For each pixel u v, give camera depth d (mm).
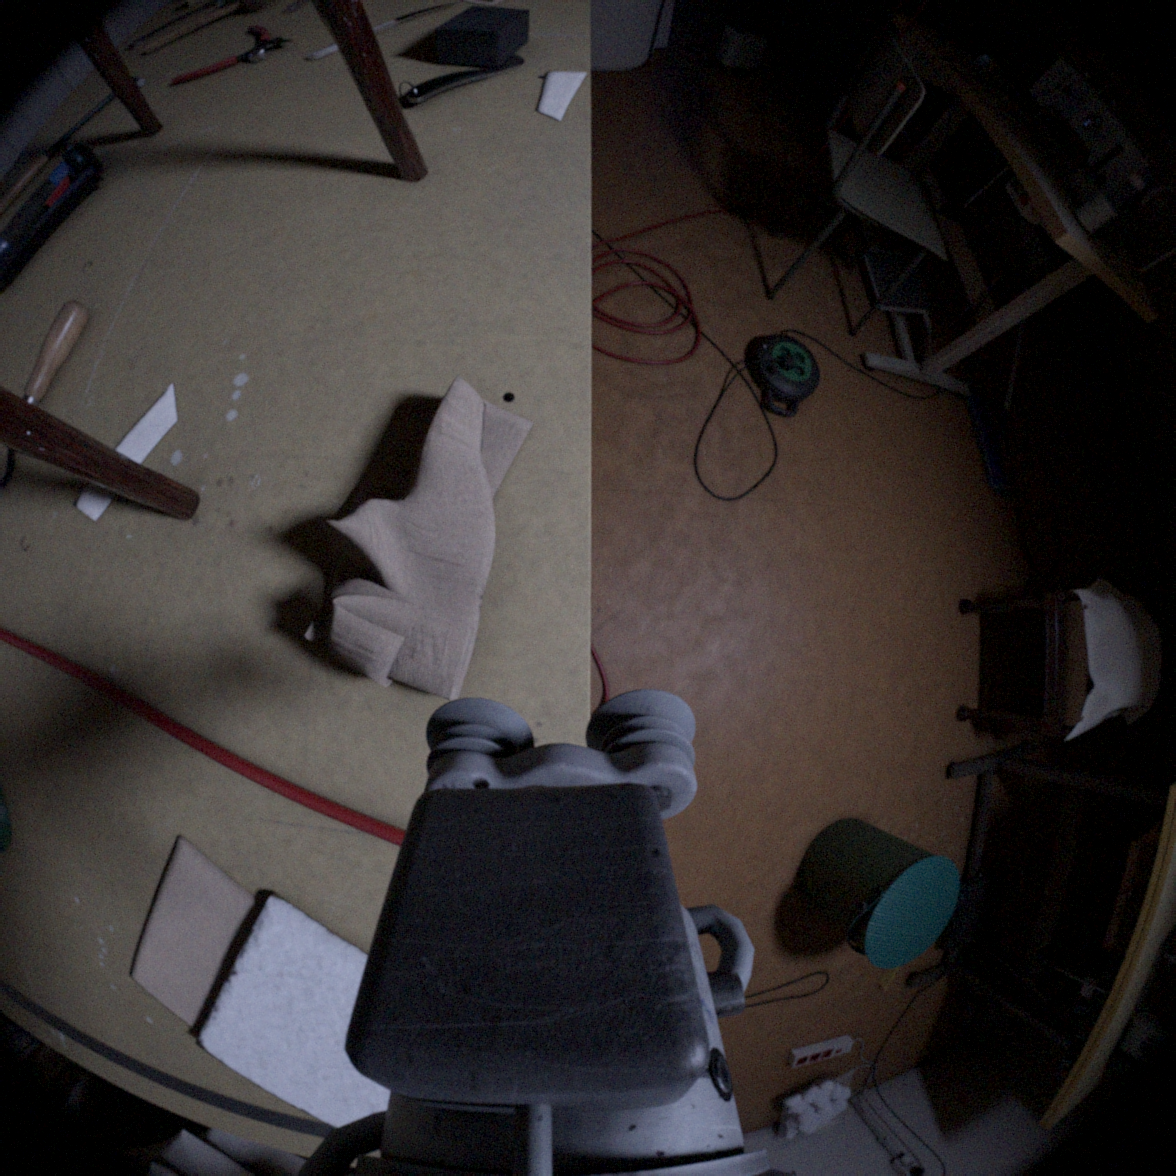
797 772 1109
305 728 250
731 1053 992
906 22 587
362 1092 204
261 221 280
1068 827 844
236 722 244
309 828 242
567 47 345
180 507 241
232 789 238
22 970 165
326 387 273
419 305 287
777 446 1200
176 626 244
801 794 1105
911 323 1342
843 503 1208
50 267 247
